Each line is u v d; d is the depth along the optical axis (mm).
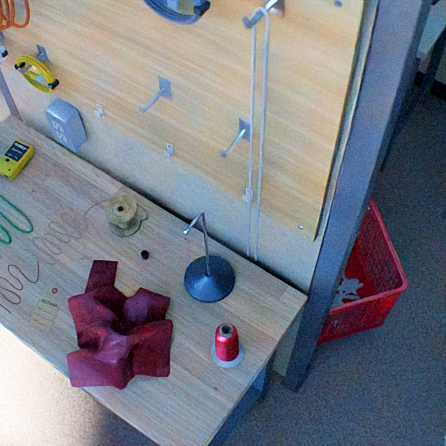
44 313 1326
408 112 2511
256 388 1938
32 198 1470
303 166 968
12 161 1493
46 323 1315
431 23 1945
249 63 847
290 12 720
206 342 1294
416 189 2516
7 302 1339
